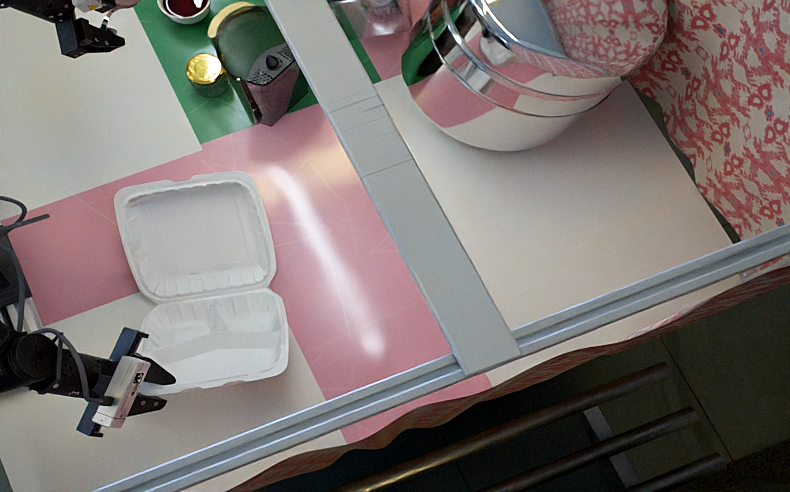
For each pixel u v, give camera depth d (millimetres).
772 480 2003
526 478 1213
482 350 549
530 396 2051
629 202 1357
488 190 1361
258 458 548
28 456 1253
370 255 1333
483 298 558
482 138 1269
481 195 1359
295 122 1390
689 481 1217
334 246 1337
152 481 547
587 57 1084
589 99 1173
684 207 1355
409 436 2026
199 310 1302
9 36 1429
